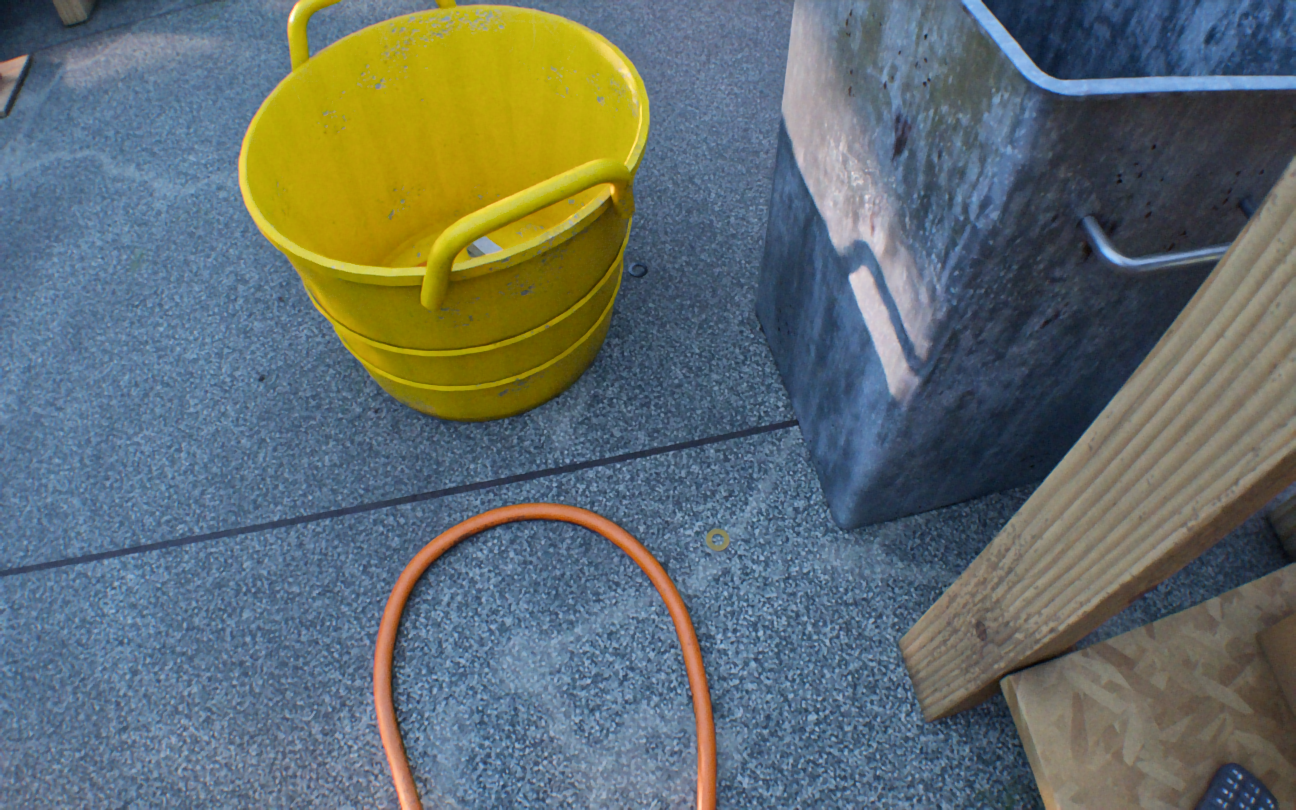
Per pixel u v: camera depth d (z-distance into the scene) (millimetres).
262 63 1043
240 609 642
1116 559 351
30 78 1053
